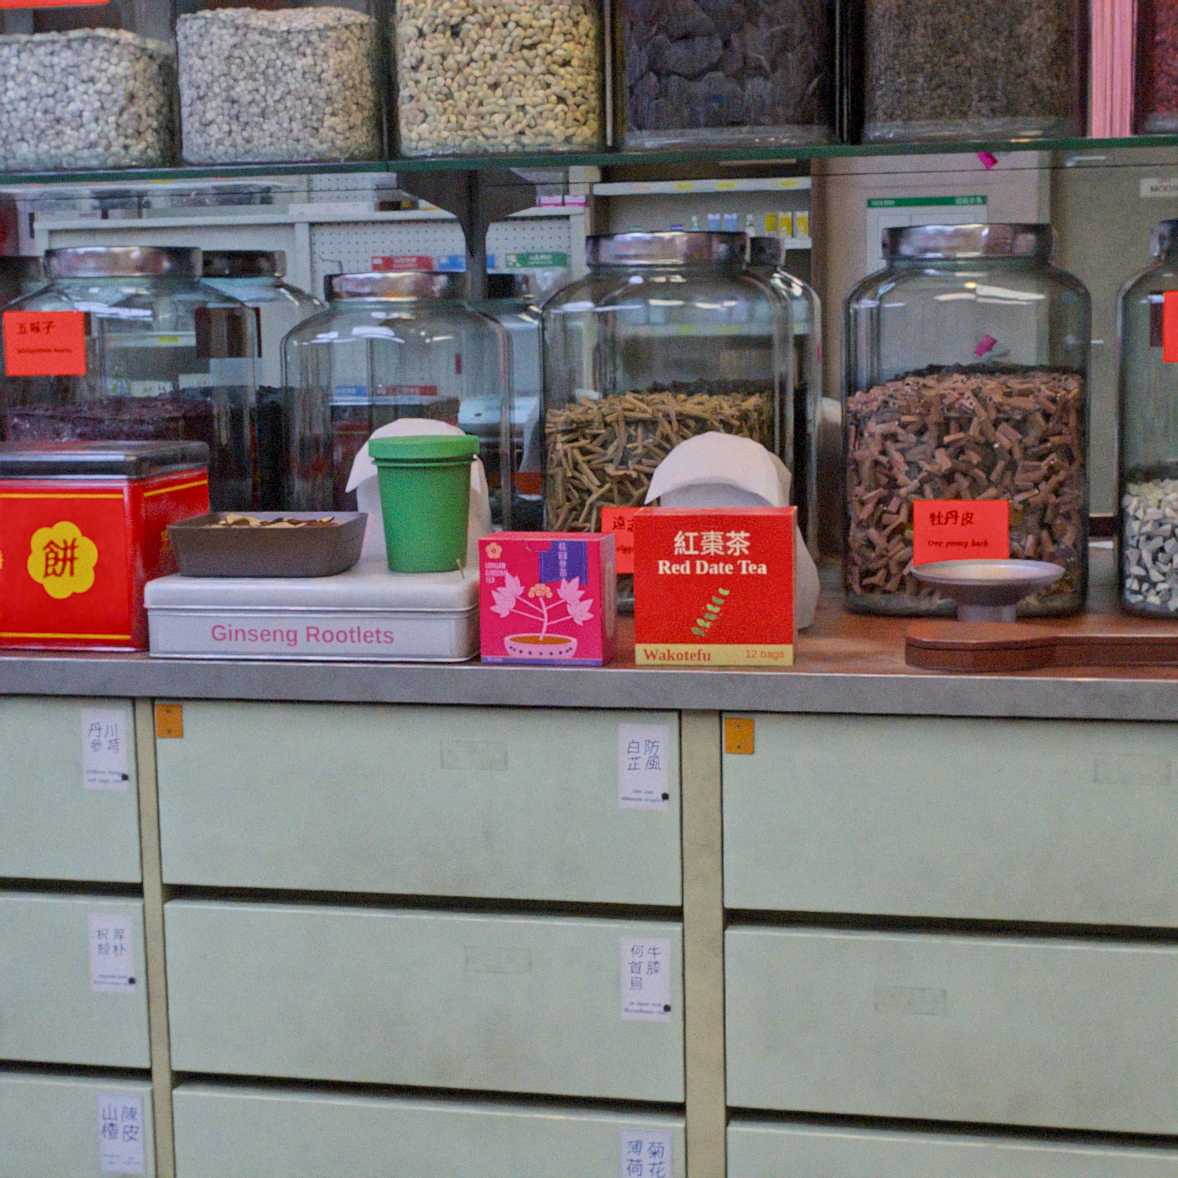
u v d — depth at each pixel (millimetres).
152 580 1925
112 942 1928
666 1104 1882
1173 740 1702
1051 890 1739
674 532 1783
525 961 1846
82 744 1909
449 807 1843
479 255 2303
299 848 1878
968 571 1967
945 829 1751
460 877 1849
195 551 1888
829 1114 1850
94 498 1904
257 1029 1910
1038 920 1745
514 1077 1863
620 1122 1846
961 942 1761
